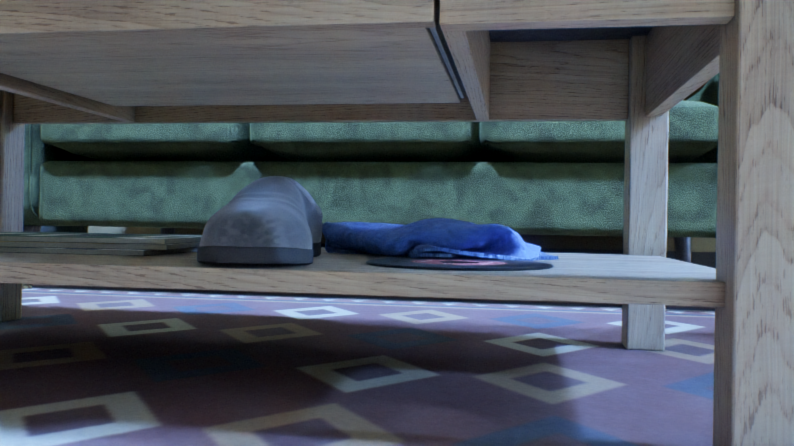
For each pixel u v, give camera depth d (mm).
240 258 583
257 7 567
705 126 1356
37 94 898
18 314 1181
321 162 1522
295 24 562
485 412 648
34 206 1628
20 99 1158
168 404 657
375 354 923
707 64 666
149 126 1536
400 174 1484
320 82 834
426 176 1476
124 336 1030
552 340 1059
